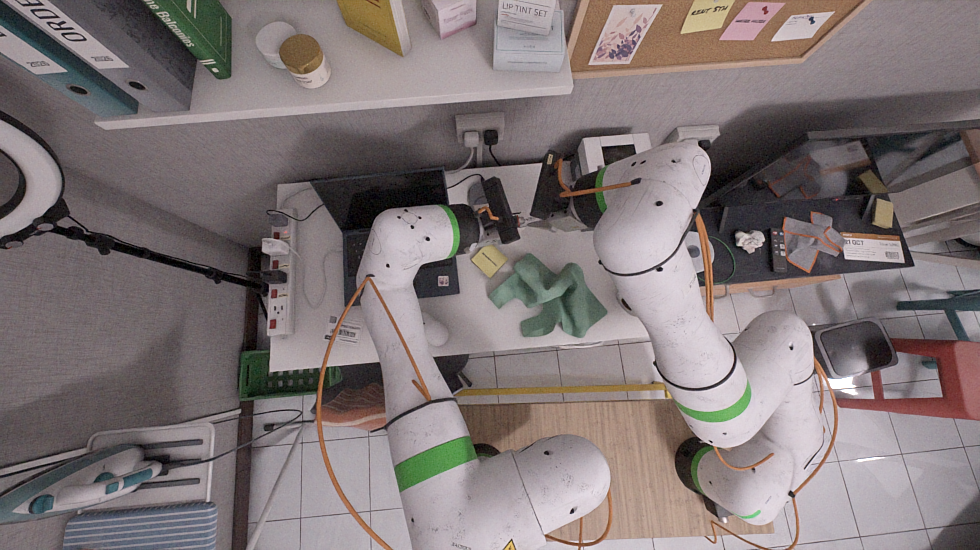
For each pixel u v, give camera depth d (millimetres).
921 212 1311
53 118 780
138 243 1150
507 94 534
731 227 1271
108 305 1037
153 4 412
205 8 492
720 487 869
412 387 557
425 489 482
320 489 1562
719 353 533
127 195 1126
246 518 1520
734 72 837
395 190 902
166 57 479
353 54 540
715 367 534
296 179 1137
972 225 1340
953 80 938
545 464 494
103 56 416
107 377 1016
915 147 903
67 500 662
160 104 499
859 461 1597
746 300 1764
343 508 1545
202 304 1401
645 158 513
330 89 525
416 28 552
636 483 1042
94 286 1003
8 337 806
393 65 536
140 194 1138
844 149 879
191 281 1356
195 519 811
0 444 775
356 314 995
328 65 520
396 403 551
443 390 575
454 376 1173
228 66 526
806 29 712
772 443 855
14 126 530
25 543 802
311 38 493
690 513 1024
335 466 1583
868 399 1522
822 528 1535
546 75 533
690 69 790
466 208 677
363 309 657
